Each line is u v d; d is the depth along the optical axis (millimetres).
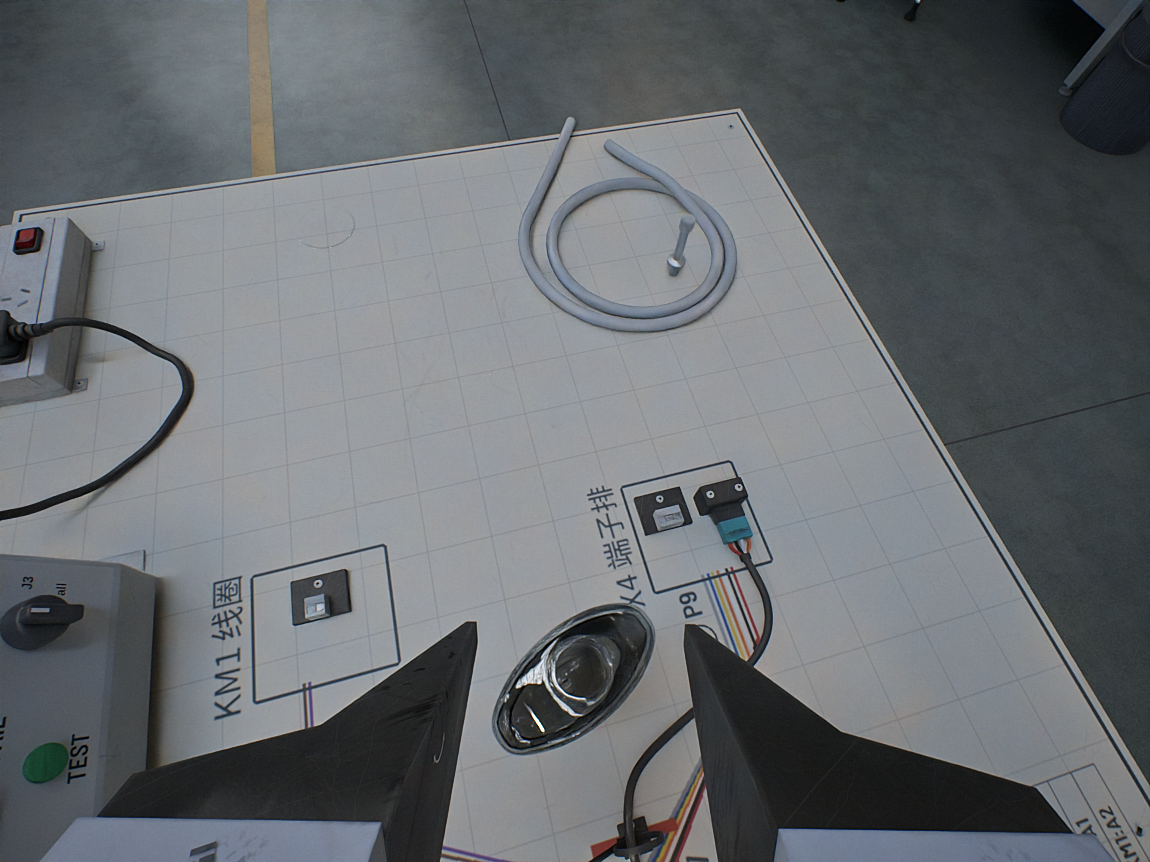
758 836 77
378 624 422
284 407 499
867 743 87
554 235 587
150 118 1902
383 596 431
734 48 2216
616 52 2173
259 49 2091
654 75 2118
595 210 621
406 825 80
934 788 77
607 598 437
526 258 572
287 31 2148
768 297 576
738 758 86
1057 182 1943
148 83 1982
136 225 585
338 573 432
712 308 567
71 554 436
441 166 642
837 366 542
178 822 70
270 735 388
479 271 576
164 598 424
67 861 66
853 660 425
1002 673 425
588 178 643
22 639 315
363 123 1934
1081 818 385
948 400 1533
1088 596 1310
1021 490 1423
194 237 581
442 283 568
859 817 73
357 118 1944
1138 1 1887
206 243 578
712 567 451
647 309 549
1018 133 2053
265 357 521
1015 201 1892
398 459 482
